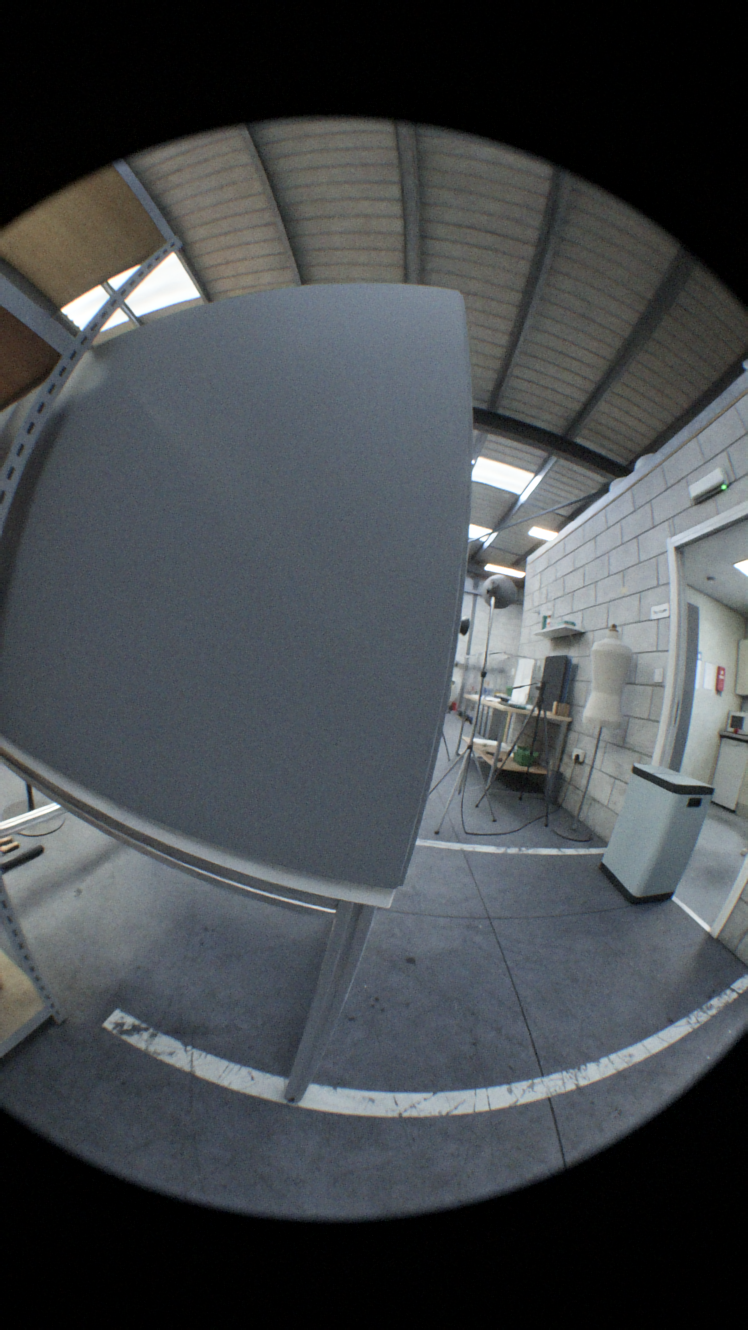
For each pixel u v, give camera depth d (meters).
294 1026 0.555
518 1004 0.597
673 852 0.930
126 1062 0.289
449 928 1.035
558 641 3.180
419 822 0.269
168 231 0.221
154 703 0.301
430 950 0.911
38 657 0.334
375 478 0.269
